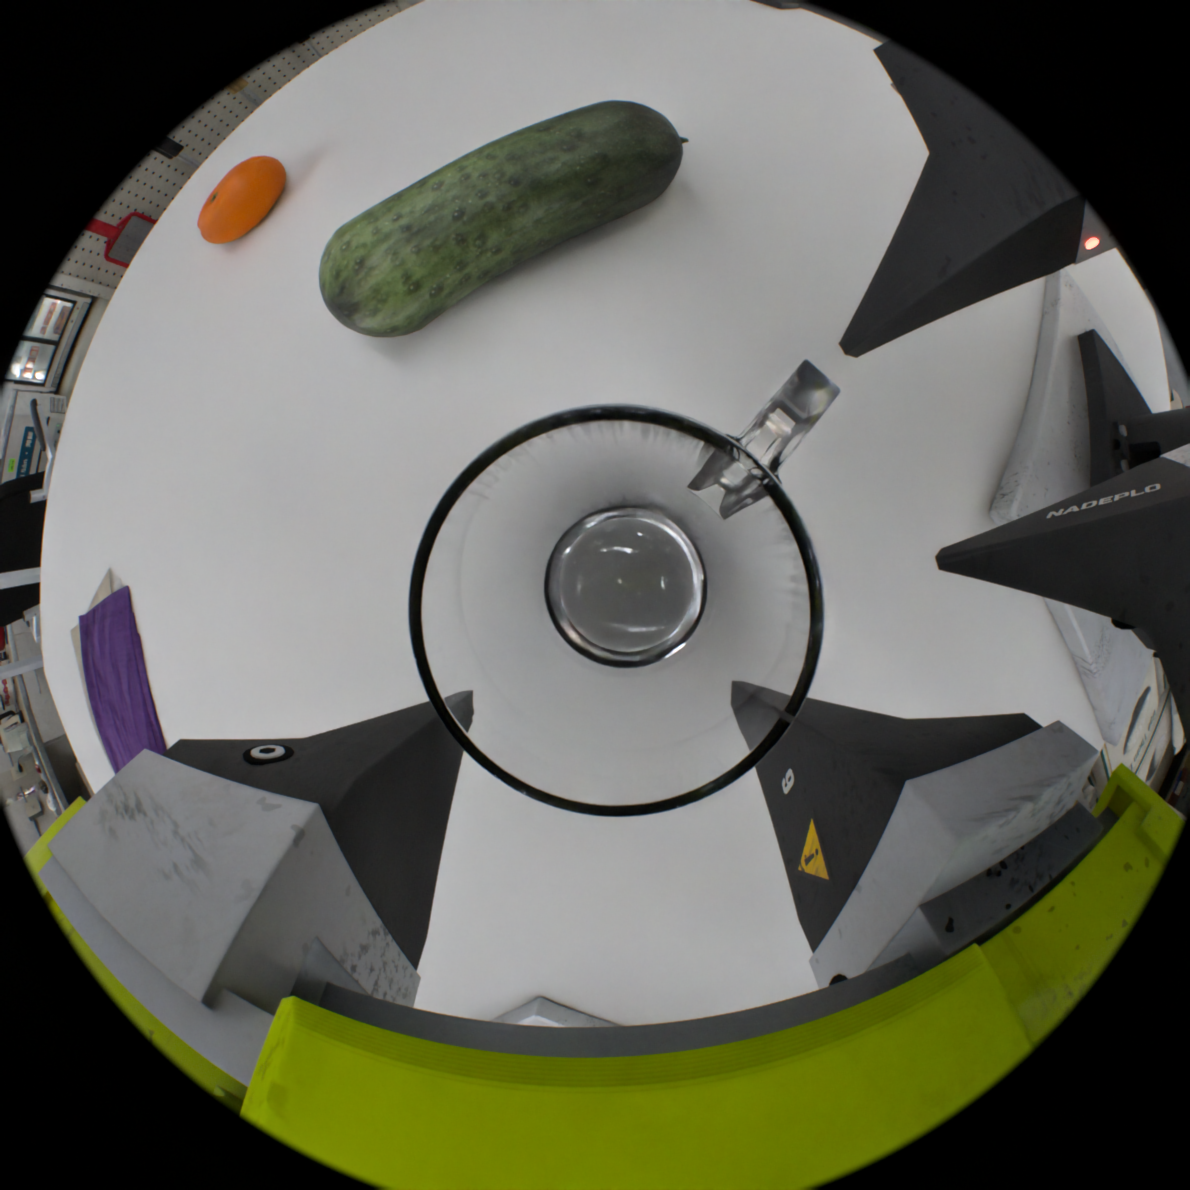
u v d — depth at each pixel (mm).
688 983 166
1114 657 104
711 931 159
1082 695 126
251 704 170
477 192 88
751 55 93
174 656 177
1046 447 102
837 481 134
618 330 135
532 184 90
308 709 165
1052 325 93
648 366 136
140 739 180
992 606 130
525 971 174
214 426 156
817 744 58
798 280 125
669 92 111
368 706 161
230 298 147
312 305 144
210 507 161
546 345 138
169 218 144
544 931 168
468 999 185
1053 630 126
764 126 110
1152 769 408
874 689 140
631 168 92
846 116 98
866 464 132
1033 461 104
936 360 121
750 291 128
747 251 125
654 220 127
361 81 114
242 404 153
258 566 160
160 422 161
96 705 187
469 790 160
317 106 120
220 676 171
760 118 109
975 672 134
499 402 142
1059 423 99
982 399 120
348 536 153
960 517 129
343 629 158
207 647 171
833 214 117
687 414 136
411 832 57
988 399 120
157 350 157
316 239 139
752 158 116
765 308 128
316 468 152
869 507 133
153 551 171
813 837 55
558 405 140
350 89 116
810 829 56
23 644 500
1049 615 126
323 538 155
